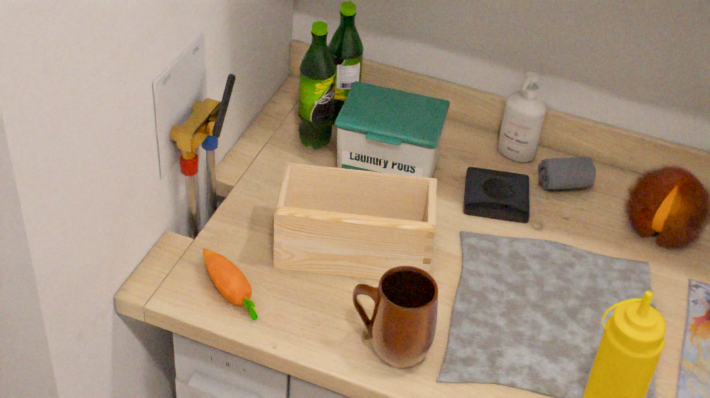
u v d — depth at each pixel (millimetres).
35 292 1195
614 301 1433
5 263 1183
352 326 1369
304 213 1381
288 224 1391
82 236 1259
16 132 1061
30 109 1074
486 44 1672
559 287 1449
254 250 1475
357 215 1381
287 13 1762
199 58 1443
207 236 1493
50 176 1149
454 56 1710
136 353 1521
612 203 1614
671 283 1476
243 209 1546
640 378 1126
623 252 1523
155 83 1330
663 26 1534
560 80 1657
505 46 1660
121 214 1347
